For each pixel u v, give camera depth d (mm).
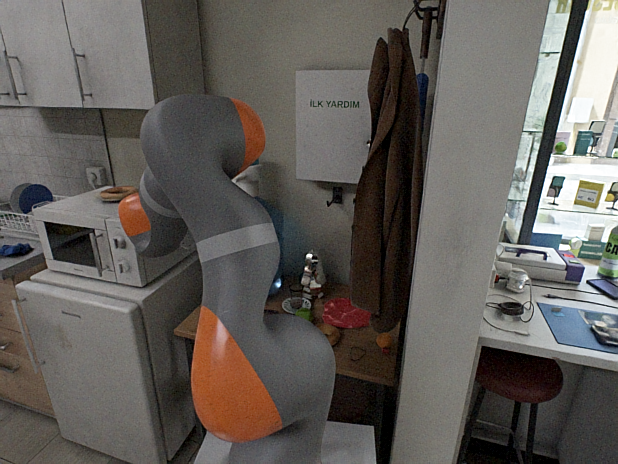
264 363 519
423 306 878
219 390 503
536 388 1116
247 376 508
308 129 1265
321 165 1294
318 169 1303
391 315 1020
